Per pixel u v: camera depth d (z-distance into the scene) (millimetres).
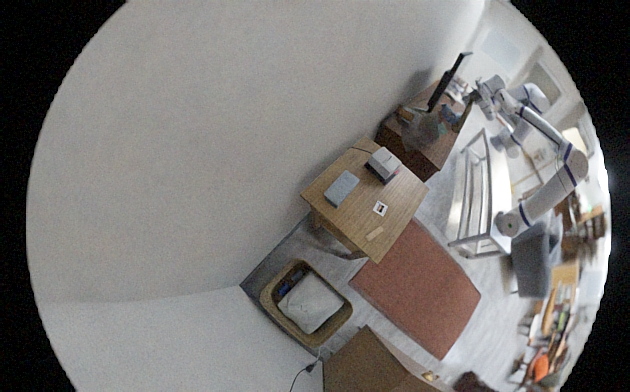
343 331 1088
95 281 128
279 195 687
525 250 817
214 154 298
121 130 98
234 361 465
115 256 181
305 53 245
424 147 856
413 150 891
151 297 353
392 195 690
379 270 1190
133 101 88
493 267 1157
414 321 1084
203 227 425
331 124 574
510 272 1125
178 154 224
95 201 103
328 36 228
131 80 63
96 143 66
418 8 184
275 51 202
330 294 1025
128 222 191
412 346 1032
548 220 543
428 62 675
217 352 440
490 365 832
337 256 1222
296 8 128
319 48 251
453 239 1241
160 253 319
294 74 282
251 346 634
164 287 399
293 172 639
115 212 153
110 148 95
